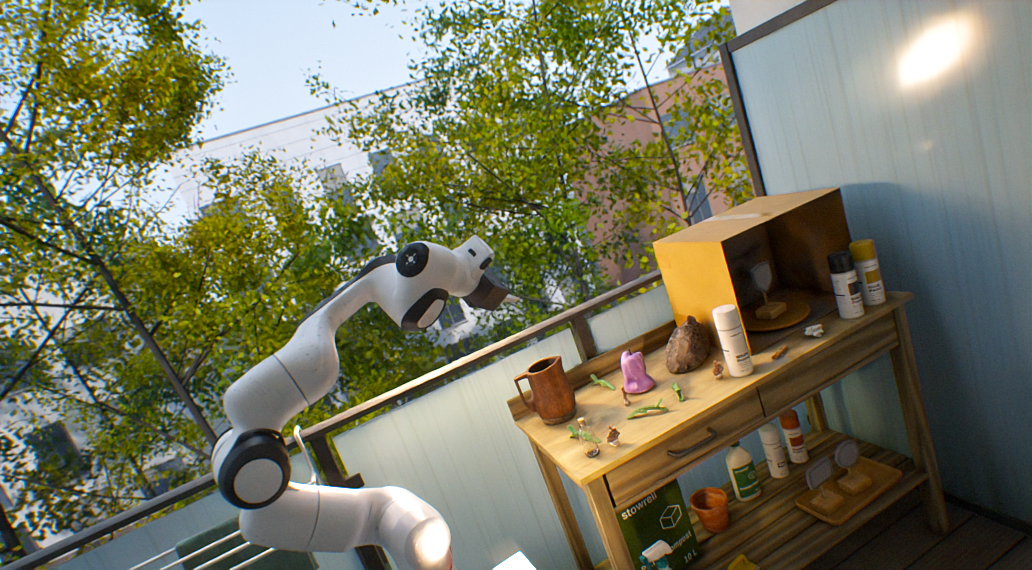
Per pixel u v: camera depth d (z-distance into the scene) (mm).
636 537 1627
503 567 1362
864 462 1886
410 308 1014
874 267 1603
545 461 1724
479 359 1719
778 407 1516
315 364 921
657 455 1385
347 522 955
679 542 1701
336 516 947
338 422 1586
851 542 1900
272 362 909
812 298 1837
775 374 1468
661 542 1501
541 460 1719
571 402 1600
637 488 1373
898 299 1616
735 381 1482
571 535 1778
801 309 1727
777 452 1938
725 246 1942
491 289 1135
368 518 1034
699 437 1427
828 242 1772
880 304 1625
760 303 1958
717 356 1671
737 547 1728
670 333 1909
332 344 974
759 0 1926
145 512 1434
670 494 1678
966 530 1790
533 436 1585
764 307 1773
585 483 1292
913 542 1815
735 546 1735
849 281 1570
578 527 1785
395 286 1037
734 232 1567
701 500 1888
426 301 1016
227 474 814
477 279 1111
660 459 1390
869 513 1676
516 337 1763
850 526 1654
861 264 1611
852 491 1756
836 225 1720
